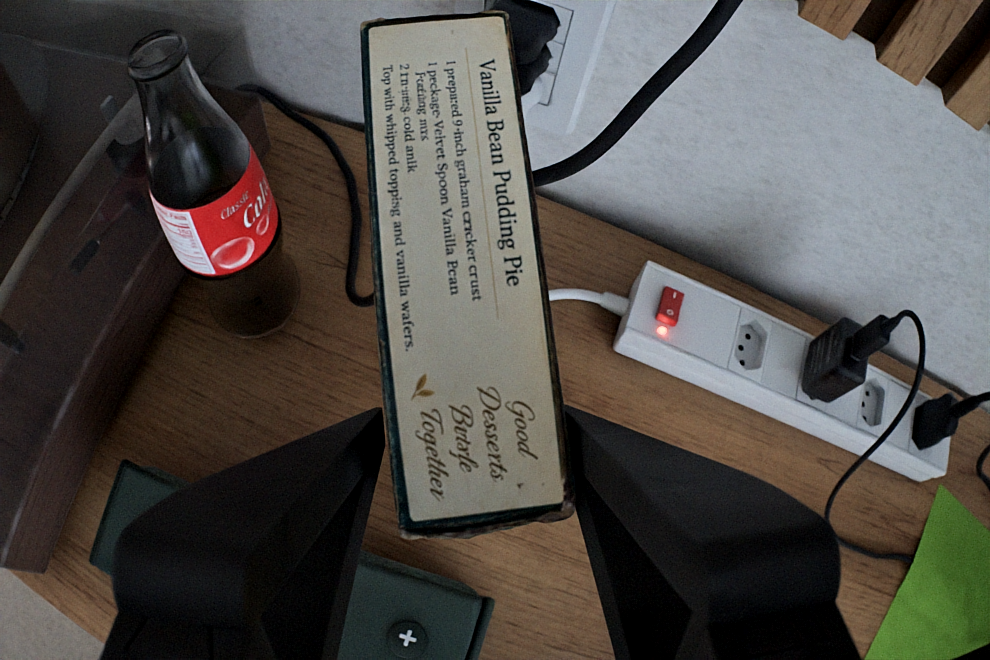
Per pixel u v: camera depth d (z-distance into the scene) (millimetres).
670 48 296
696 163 364
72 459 298
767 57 274
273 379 367
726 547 72
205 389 359
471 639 263
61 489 292
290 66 413
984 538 375
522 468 123
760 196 364
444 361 122
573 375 388
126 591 66
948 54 204
